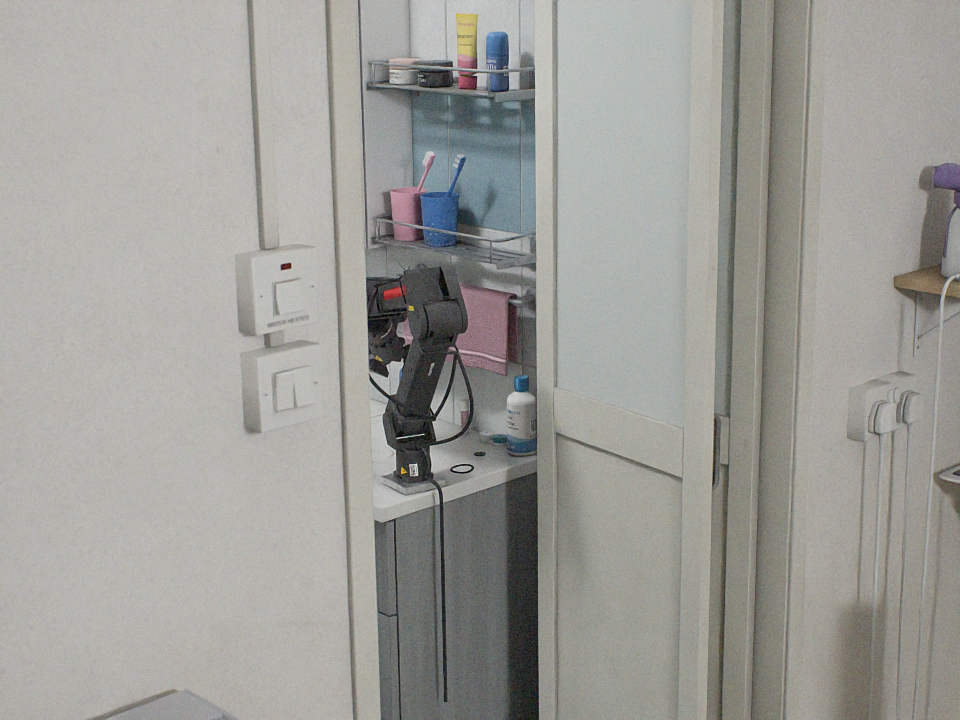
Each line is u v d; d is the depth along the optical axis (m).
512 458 3.002
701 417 2.453
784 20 2.363
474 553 2.938
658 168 2.450
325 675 1.924
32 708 1.653
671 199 2.439
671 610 2.600
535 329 2.999
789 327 2.462
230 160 1.698
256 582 1.826
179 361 1.700
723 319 2.528
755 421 2.523
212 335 1.723
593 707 2.814
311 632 1.897
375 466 2.968
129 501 1.689
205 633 1.789
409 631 2.860
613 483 2.664
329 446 1.863
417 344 2.684
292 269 1.738
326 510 1.878
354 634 1.931
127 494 1.685
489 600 2.989
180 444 1.720
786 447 2.510
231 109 1.687
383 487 2.854
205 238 1.694
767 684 2.633
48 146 1.551
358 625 1.931
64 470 1.628
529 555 3.042
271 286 1.722
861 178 2.509
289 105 1.737
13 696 1.636
